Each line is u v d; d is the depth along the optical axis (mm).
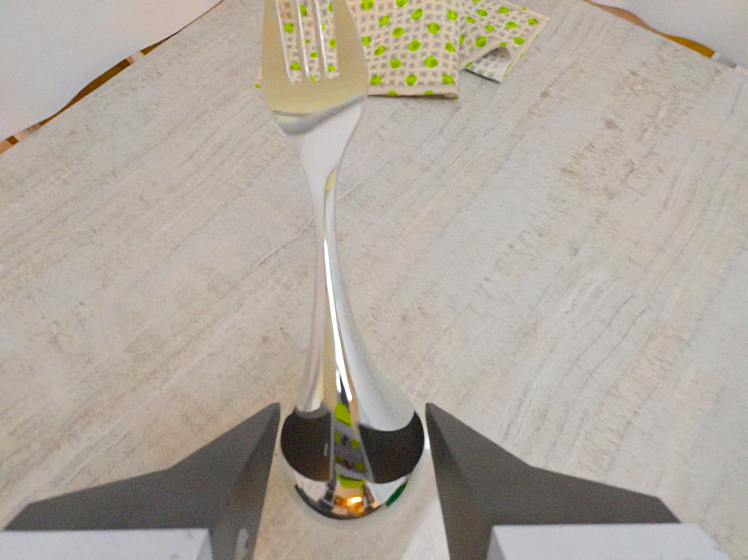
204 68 353
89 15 319
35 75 309
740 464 225
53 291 273
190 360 253
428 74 322
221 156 315
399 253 279
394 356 252
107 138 324
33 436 238
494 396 241
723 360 247
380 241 283
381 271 274
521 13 367
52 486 227
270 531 217
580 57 349
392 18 340
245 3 385
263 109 333
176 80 348
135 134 325
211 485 78
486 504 74
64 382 250
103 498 74
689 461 226
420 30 327
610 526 67
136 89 344
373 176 305
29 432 239
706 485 221
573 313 260
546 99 331
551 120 322
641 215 287
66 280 276
